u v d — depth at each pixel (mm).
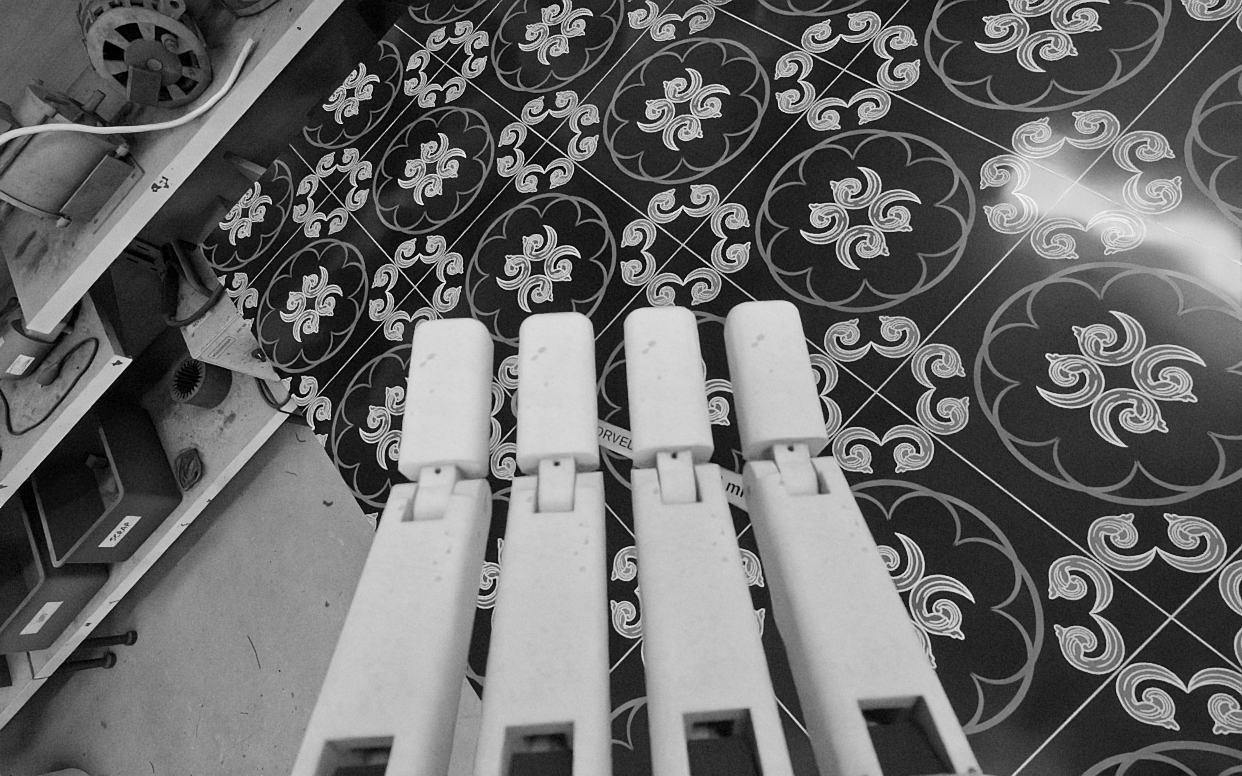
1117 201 251
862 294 277
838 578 78
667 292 314
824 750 67
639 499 91
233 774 1228
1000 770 213
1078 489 228
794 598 77
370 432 358
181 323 1072
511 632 73
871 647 71
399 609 76
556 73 387
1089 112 264
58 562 1147
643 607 78
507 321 345
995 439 242
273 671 1264
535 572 80
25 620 1180
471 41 425
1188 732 199
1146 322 235
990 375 249
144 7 776
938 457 248
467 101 409
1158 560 214
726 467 277
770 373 102
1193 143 247
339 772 65
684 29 359
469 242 373
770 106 323
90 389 988
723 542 83
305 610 1279
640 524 87
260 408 1241
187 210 1311
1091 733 207
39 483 1246
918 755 63
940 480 245
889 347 267
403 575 81
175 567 1450
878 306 273
